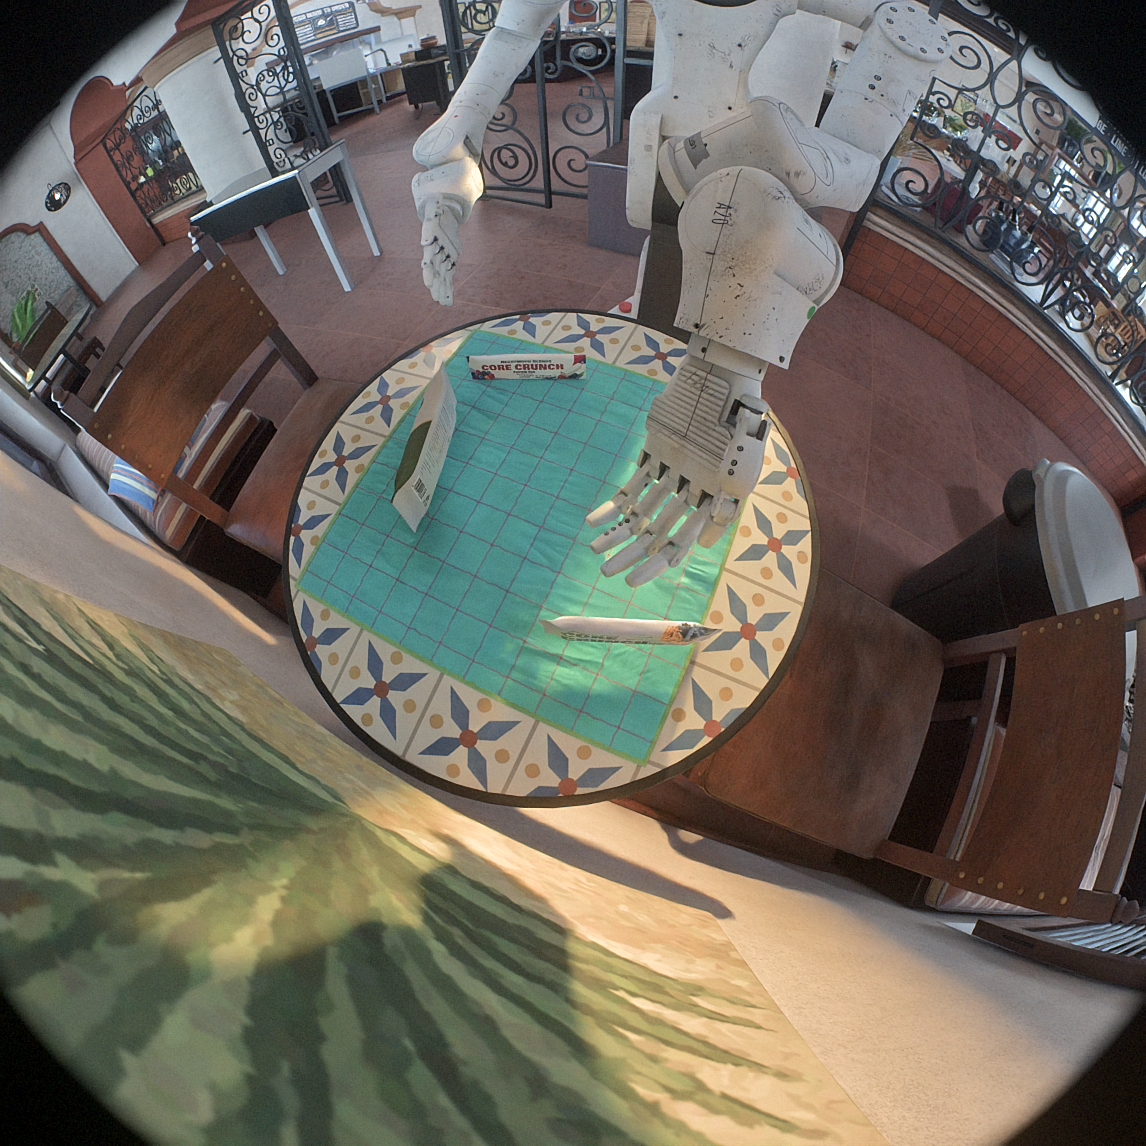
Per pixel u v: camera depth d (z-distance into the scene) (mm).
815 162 154
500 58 346
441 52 2170
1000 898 279
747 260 177
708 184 172
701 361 253
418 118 3127
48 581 207
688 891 459
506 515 471
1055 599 489
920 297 1472
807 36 480
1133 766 176
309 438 857
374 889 162
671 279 633
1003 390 1535
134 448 514
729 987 173
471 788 386
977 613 751
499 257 1729
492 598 444
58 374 1281
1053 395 1297
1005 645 516
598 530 464
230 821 139
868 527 1266
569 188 2006
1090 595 433
